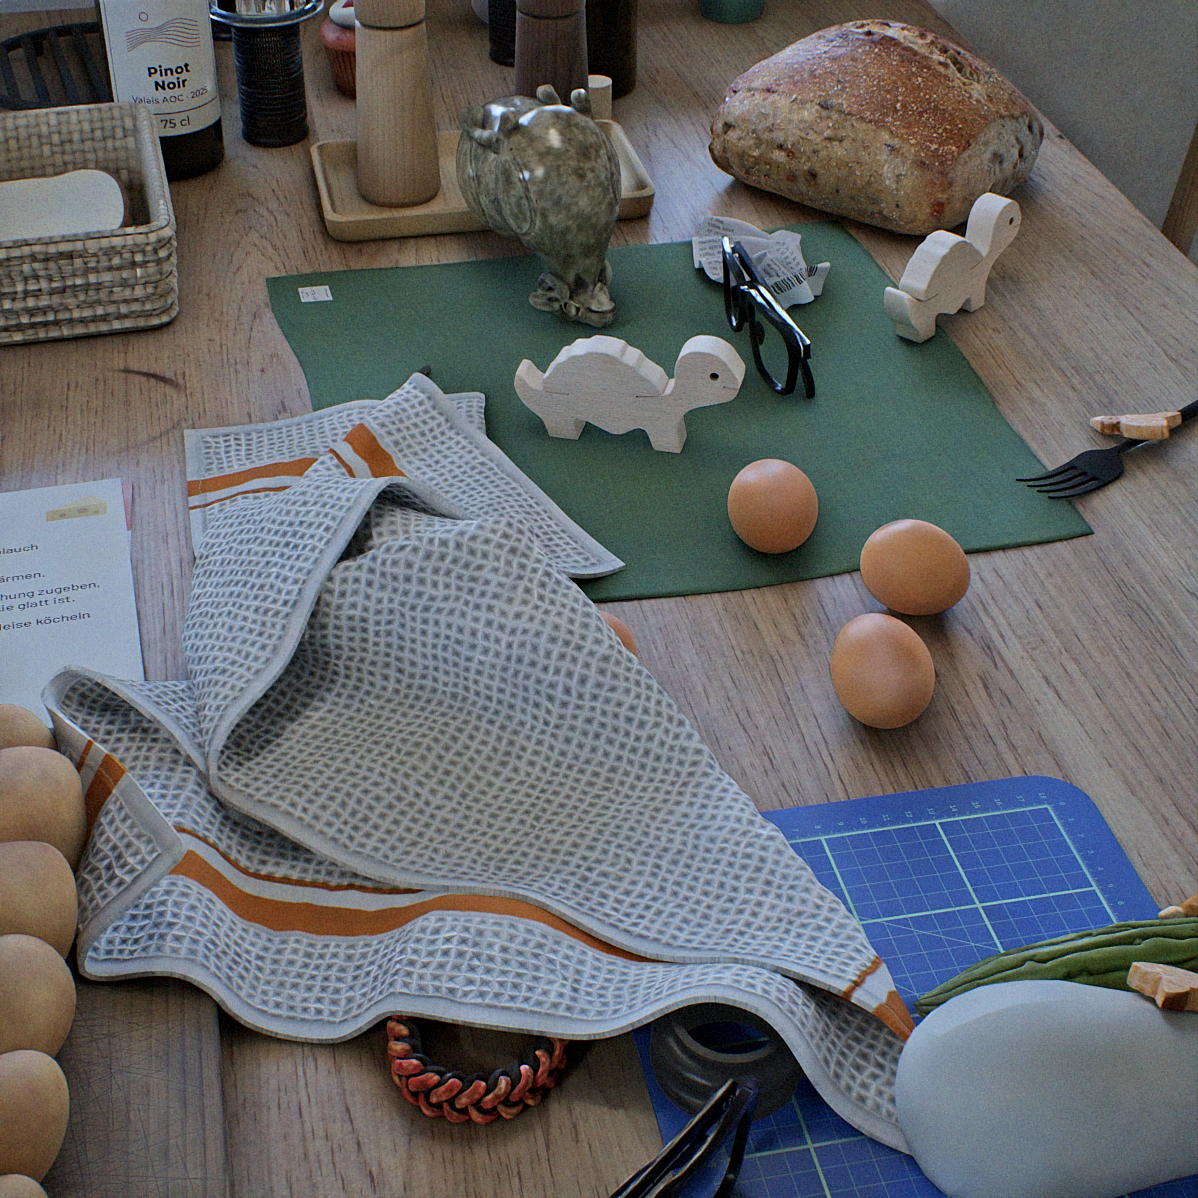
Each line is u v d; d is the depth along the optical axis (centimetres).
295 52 135.5
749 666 90.3
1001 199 116.9
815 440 106.5
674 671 90.0
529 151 110.8
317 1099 69.8
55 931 69.0
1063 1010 63.1
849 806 82.0
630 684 83.3
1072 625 93.0
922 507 101.1
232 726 80.9
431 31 157.6
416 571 84.2
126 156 128.5
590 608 84.4
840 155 124.8
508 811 81.4
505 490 100.4
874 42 126.7
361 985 73.3
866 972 72.0
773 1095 68.2
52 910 69.0
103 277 112.6
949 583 91.0
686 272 122.8
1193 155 169.8
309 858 79.4
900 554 90.8
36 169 127.4
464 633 84.0
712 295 120.3
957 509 101.0
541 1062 69.0
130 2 125.7
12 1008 64.7
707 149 138.6
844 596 94.8
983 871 78.9
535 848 79.4
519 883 76.9
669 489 102.4
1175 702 88.3
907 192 123.3
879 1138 67.8
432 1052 71.5
